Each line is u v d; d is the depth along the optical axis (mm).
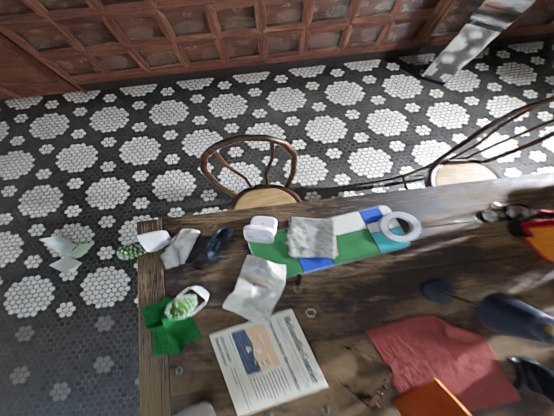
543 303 548
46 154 1563
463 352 521
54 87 1652
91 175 1507
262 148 1541
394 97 1644
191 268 591
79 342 1211
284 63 1684
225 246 606
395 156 1501
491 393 496
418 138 1538
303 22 1350
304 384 504
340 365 519
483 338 526
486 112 1589
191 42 1392
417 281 570
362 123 1584
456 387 501
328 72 1726
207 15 1240
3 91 1630
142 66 1526
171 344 527
